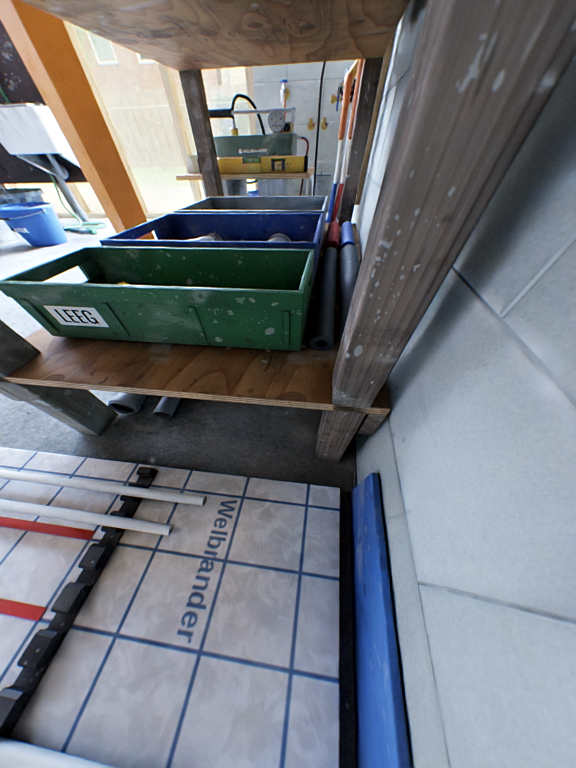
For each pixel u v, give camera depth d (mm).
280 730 248
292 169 948
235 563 349
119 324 374
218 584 332
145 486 422
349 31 477
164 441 529
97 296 333
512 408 131
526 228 137
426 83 100
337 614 308
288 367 361
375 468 350
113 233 1886
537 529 109
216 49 544
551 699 95
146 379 349
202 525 385
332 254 635
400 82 531
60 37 628
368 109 716
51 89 674
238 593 325
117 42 494
